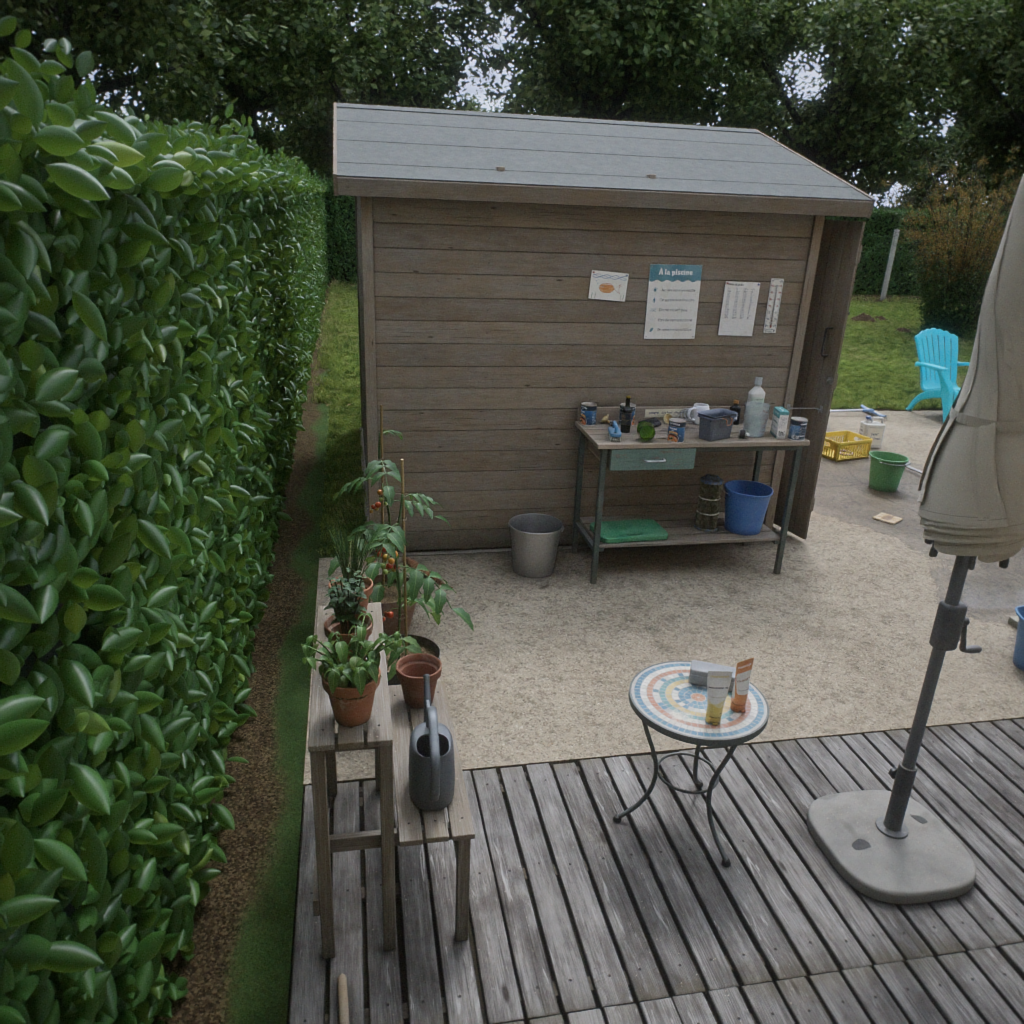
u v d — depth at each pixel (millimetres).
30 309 1343
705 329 4593
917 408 8806
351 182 3841
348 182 3838
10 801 1337
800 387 5022
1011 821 2835
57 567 1372
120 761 1726
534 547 4430
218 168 2500
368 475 3388
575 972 2212
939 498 2193
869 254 20808
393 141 4419
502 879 2505
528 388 4523
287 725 3200
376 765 2805
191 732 2248
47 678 1265
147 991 1718
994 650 3968
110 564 1588
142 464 1768
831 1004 2152
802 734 3269
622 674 3632
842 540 5222
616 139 4968
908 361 11587
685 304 4511
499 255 4230
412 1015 2077
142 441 1815
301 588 4304
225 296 3213
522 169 4196
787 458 5196
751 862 2609
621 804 2876
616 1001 2137
